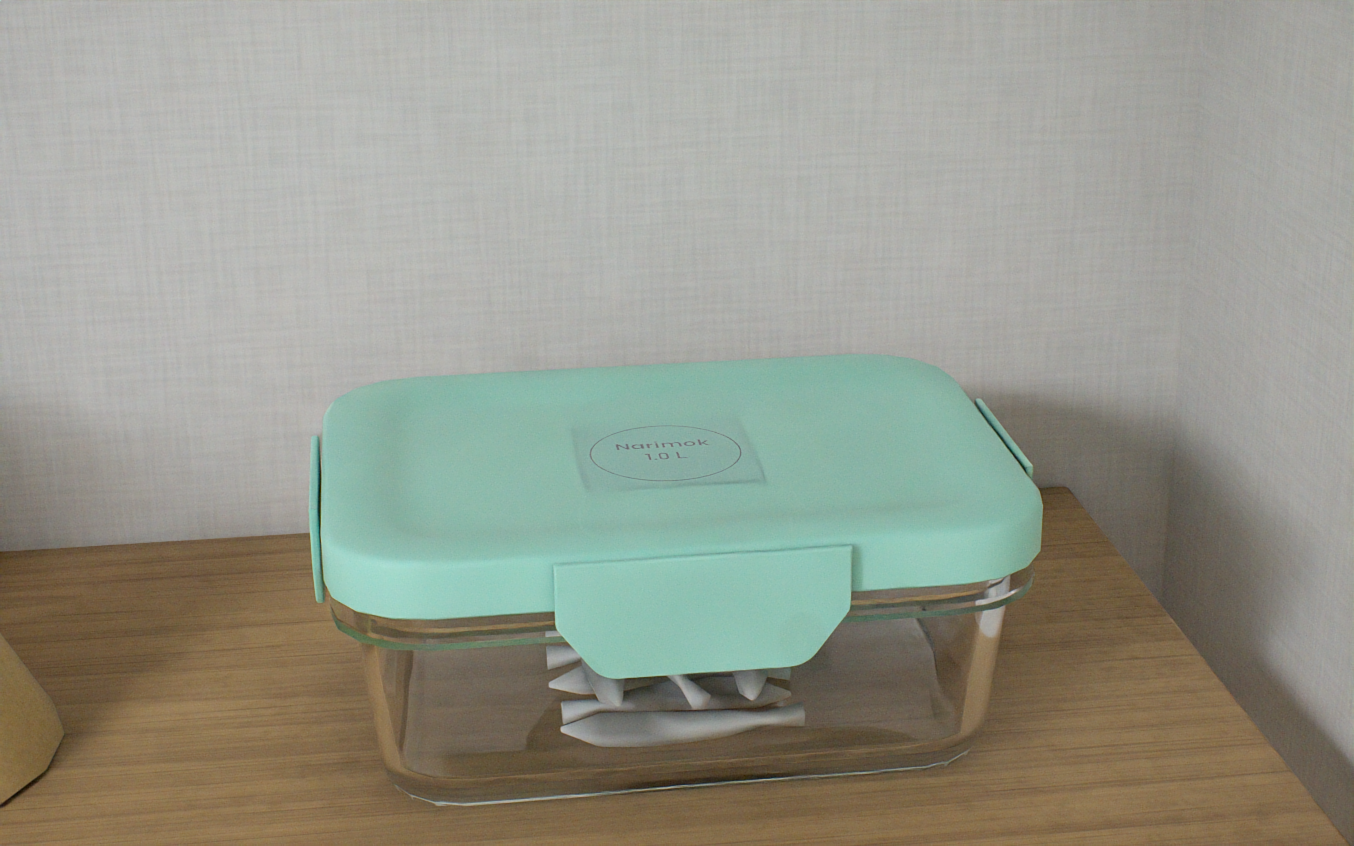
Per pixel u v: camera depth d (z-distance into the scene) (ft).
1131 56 2.293
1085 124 2.311
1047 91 2.293
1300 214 2.079
